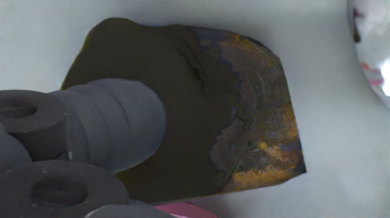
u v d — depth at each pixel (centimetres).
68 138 8.9
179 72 14.6
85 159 9.1
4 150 7.9
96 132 9.2
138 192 14.5
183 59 14.5
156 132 10.1
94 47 14.5
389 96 14.8
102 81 10.4
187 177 14.6
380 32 13.0
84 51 14.5
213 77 14.8
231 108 14.7
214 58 14.8
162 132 10.3
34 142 8.3
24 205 6.5
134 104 9.9
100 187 7.0
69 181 6.9
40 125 8.4
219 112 14.6
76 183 6.9
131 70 14.5
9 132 8.2
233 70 14.7
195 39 14.7
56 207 6.5
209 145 14.6
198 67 14.7
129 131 9.7
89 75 14.5
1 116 8.6
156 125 10.1
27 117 8.6
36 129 8.3
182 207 20.0
